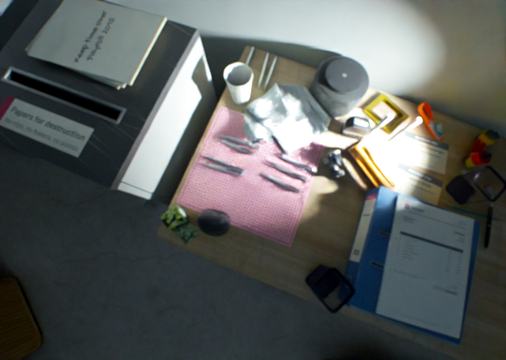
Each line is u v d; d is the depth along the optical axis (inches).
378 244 22.00
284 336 49.55
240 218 25.33
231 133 27.48
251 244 24.83
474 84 23.63
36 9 23.48
